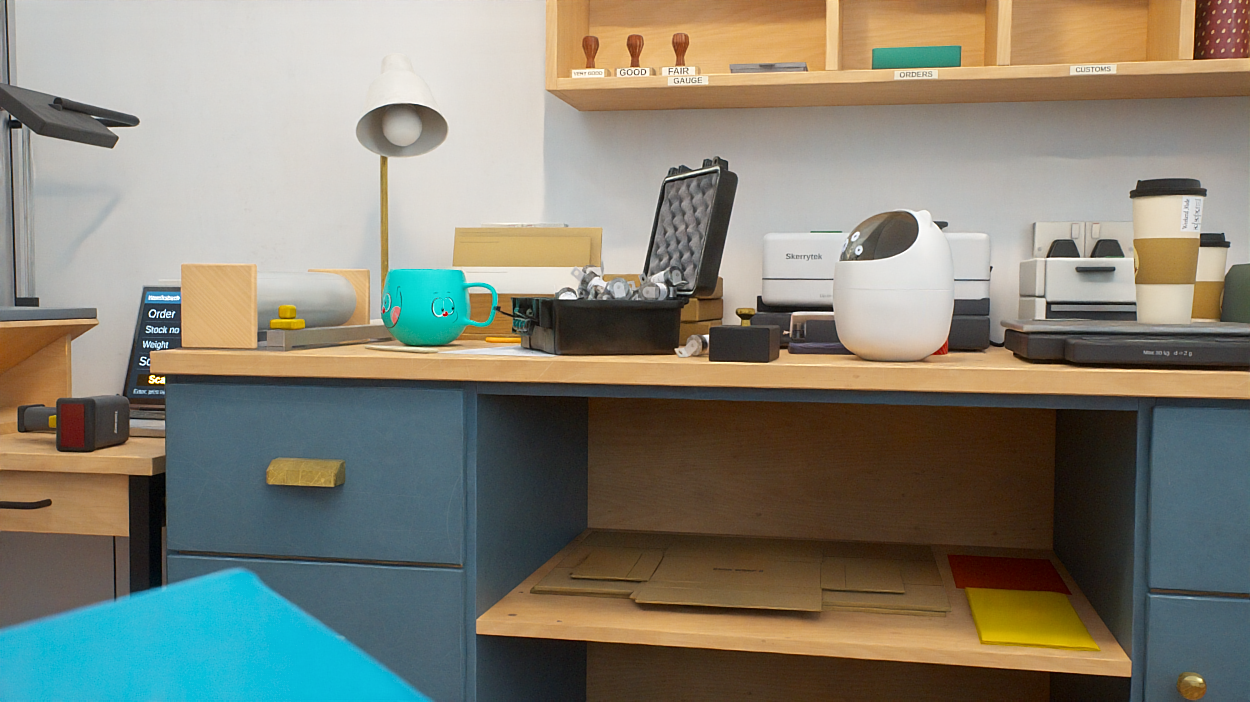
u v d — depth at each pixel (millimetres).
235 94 2191
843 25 1977
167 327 2078
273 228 2190
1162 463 1323
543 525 1802
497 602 1581
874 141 1984
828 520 2007
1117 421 1453
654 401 2053
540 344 1573
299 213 2179
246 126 2190
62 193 2265
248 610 178
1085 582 1648
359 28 2141
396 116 1824
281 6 2167
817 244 1738
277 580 1527
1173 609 1327
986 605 1571
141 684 153
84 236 2261
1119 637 1423
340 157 2160
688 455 2046
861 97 1902
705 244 1537
